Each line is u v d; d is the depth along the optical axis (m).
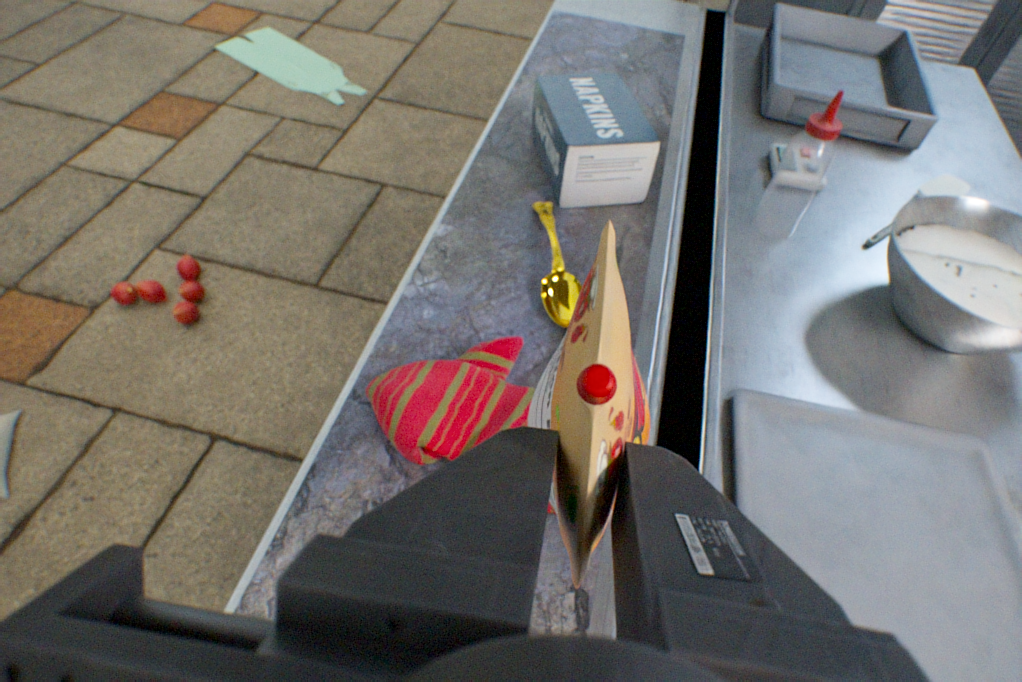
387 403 0.511
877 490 0.628
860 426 0.678
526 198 0.748
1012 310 0.746
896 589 0.562
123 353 1.745
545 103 0.737
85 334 1.776
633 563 0.111
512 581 0.083
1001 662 0.529
